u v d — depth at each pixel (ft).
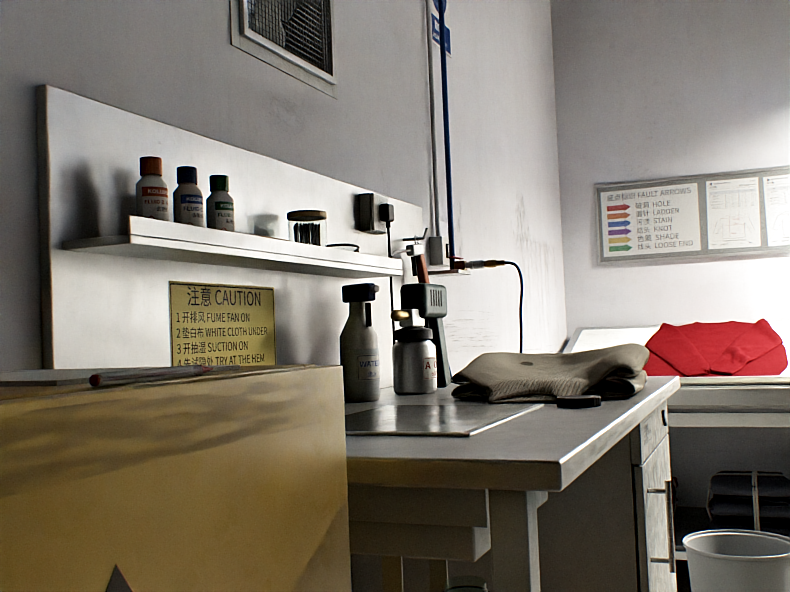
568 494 5.252
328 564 2.594
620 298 12.701
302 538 2.459
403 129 7.308
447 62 8.488
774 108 11.936
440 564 4.340
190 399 2.014
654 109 12.572
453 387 6.280
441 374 6.207
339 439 2.706
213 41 4.759
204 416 2.061
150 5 4.268
